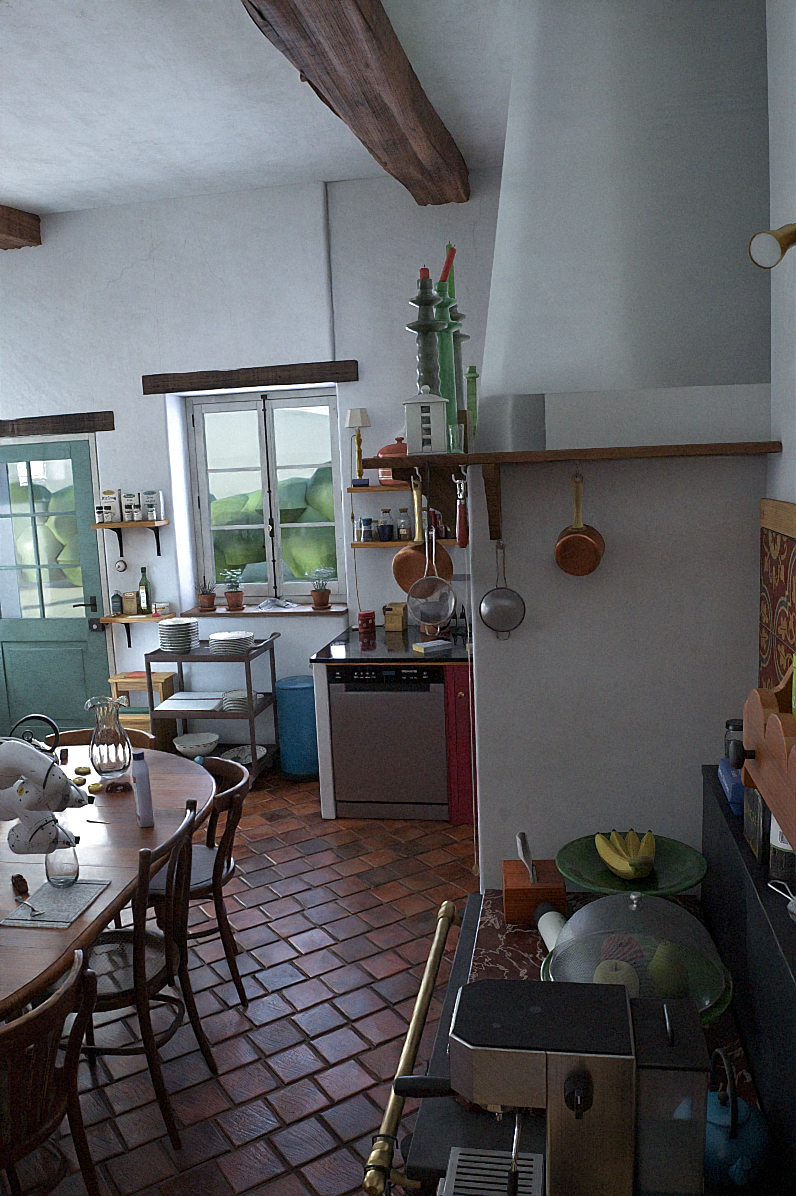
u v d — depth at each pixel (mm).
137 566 5756
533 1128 1336
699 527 1897
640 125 1761
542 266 1837
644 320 1817
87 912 2277
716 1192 1194
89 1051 2487
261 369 5413
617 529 1928
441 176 4590
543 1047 1040
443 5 2880
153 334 5507
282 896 3984
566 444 1882
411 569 1935
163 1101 2458
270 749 5689
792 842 817
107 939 2735
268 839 4615
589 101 1772
